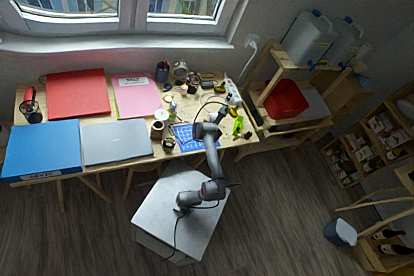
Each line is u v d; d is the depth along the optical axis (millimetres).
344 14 1536
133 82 1336
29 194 1528
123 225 1633
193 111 1389
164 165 1960
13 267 1329
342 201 2315
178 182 1235
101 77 1252
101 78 1249
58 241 1442
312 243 1978
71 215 1555
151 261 1565
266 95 1653
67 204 1584
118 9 1127
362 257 1971
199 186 1258
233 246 1780
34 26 1015
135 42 1246
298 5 1354
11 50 994
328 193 2315
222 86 1503
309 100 1970
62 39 1114
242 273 1692
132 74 1364
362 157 2192
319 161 2504
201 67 1574
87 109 1156
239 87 1869
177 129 1287
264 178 2185
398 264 1892
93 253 1477
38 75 1167
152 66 1424
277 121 1728
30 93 1076
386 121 2047
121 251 1541
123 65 1342
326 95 1989
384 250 2070
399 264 1890
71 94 1157
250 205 2000
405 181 1556
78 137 1055
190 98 1436
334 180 2428
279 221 2001
